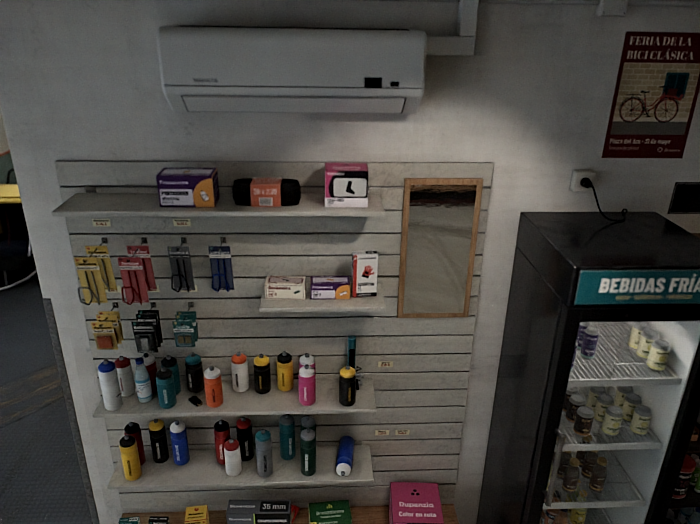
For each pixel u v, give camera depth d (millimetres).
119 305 2551
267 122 2282
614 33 2216
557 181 2445
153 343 2454
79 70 2168
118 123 2253
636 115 2346
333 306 2351
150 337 2437
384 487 3065
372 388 2698
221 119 2268
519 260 2472
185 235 2435
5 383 4498
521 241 2447
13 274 6292
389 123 2309
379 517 3049
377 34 1991
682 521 3104
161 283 2519
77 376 2708
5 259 5837
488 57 2227
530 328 2349
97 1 2078
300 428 2878
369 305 2364
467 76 2252
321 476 2737
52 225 2405
